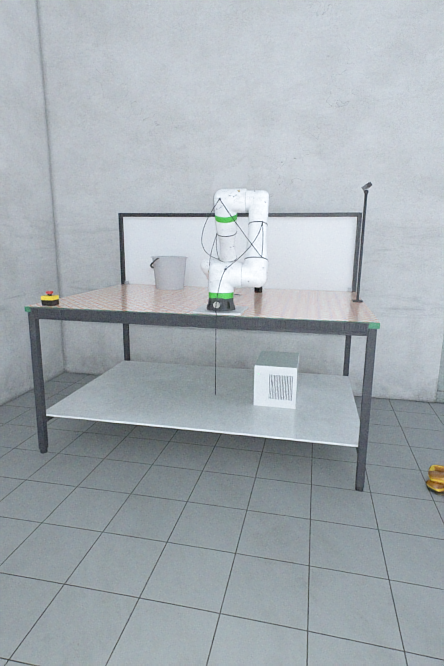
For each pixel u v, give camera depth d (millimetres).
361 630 1484
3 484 2319
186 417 2595
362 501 2196
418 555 1834
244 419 2575
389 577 1713
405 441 2853
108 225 3812
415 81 3110
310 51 3211
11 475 2405
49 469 2466
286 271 3396
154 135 3571
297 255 3355
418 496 2248
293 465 2530
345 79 3199
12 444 2759
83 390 3036
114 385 3143
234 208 2331
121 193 3729
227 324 2201
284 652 1402
